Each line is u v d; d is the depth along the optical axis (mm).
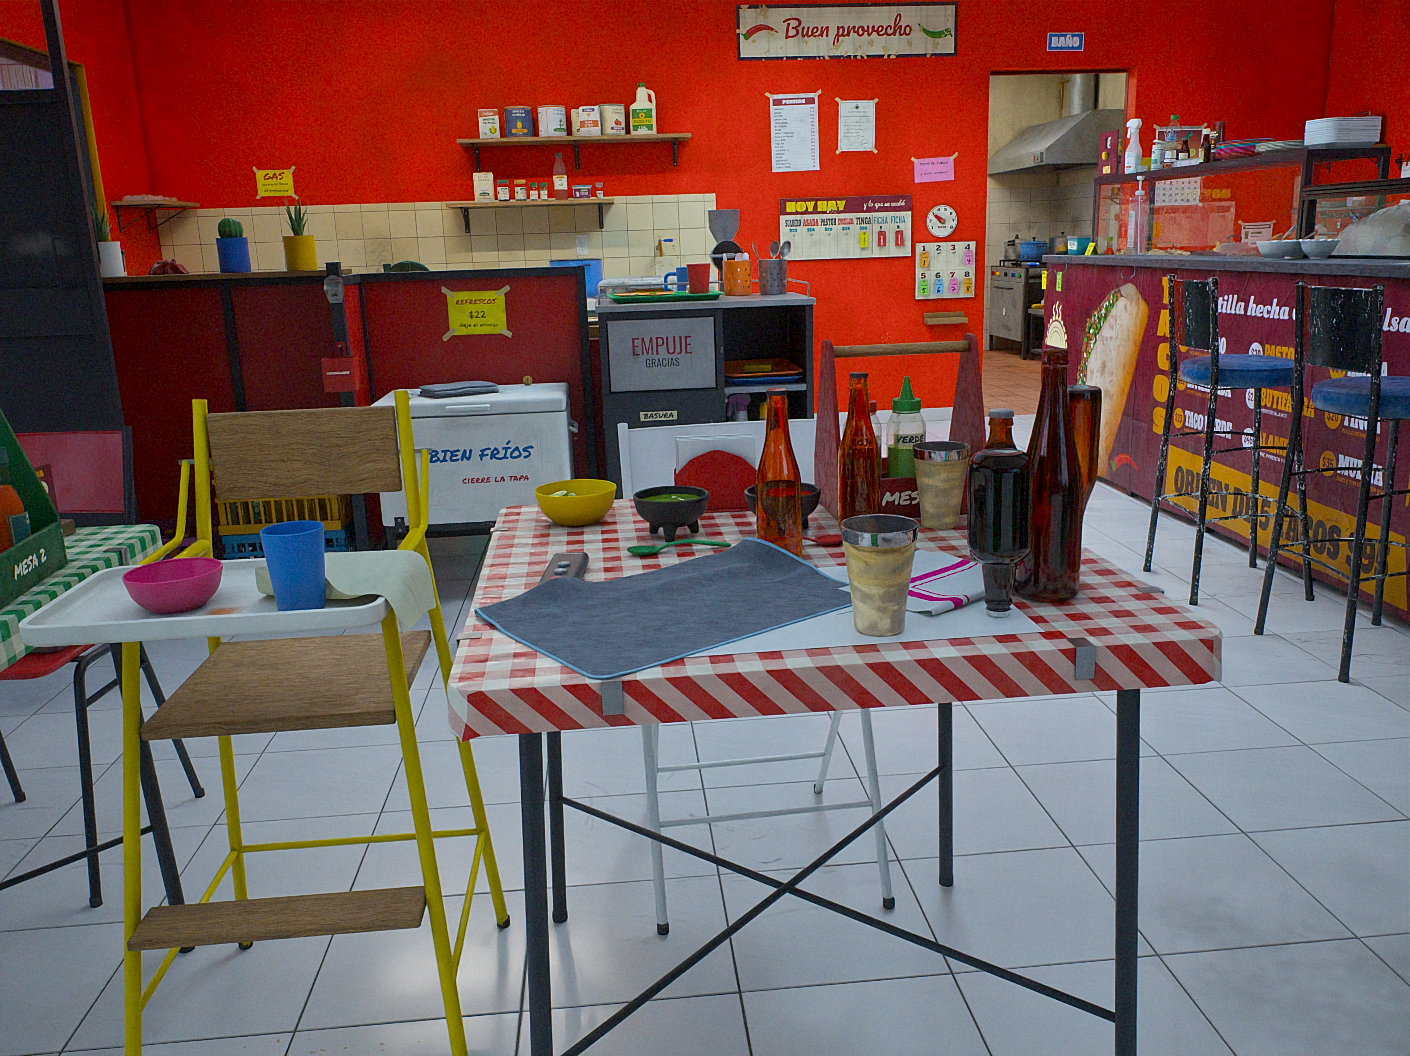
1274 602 3519
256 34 6246
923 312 6955
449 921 1994
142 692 3095
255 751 2703
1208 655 1164
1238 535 4067
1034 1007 1723
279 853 2239
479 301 3994
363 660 1630
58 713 2970
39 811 2444
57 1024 1759
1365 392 2817
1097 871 2081
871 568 1164
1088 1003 1360
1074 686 1154
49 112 3265
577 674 1117
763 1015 1726
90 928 2009
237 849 1861
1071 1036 1659
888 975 1810
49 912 2062
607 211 6638
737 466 1754
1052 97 10757
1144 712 2755
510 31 6362
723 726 2755
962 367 1749
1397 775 2402
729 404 3821
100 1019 1767
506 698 1089
